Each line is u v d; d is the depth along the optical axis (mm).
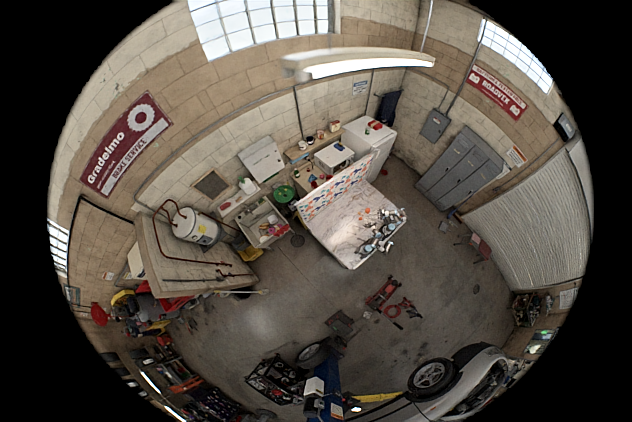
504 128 1107
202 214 1535
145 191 911
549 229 833
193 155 1104
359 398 849
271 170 1820
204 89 723
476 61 683
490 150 1494
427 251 2754
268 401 1397
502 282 2198
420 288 2487
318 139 1974
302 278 2683
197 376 1433
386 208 2352
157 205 1111
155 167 871
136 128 520
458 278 2465
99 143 286
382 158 2491
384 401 1311
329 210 2369
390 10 513
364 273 2678
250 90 984
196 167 1218
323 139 1972
